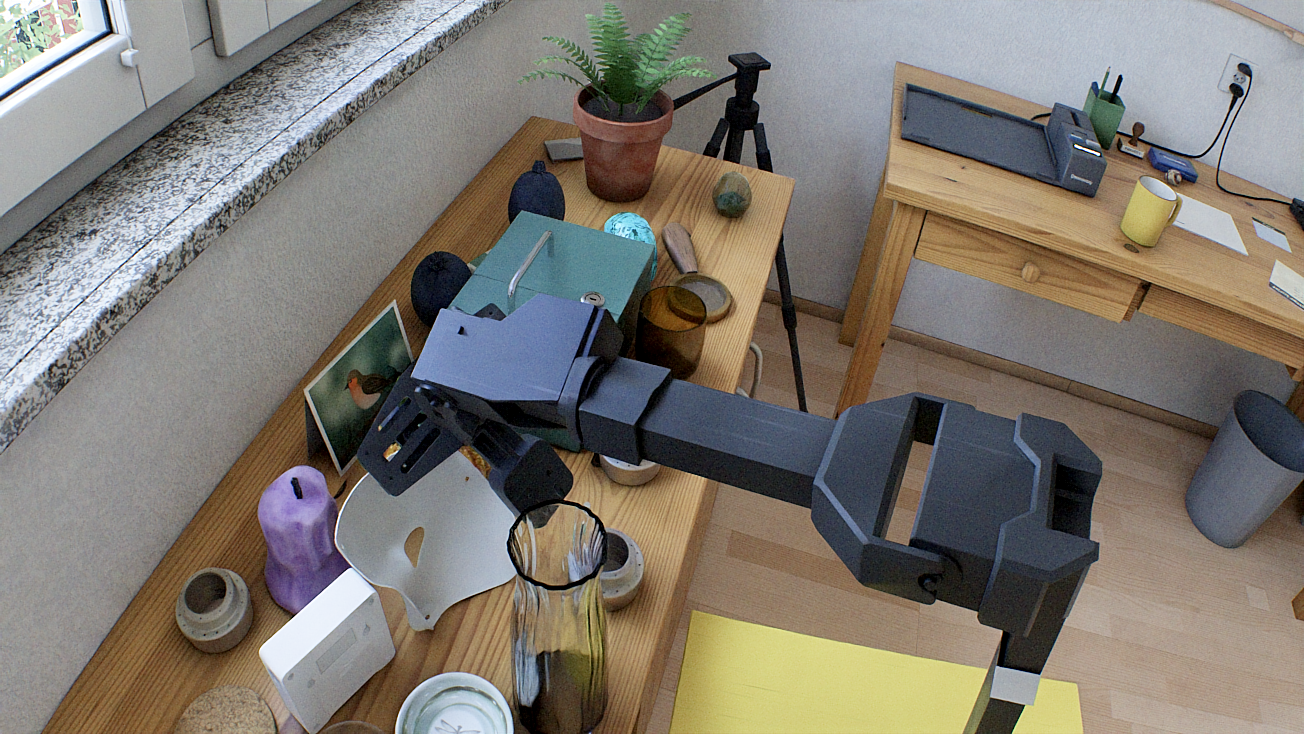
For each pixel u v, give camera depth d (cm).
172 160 67.7
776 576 164.1
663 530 77.6
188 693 59.1
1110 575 170.4
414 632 66.7
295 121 74.4
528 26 125.3
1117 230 132.5
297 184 77.7
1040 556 30.6
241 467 76.7
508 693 63.8
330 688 58.2
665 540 76.7
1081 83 167.0
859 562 34.1
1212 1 144.0
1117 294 133.0
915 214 137.2
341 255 89.5
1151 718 144.0
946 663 76.1
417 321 95.4
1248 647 157.0
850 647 76.8
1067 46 163.3
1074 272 133.5
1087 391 213.0
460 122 111.1
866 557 33.6
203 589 64.1
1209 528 178.6
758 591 161.1
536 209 103.0
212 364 70.7
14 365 47.2
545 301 45.1
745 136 202.2
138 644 61.2
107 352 56.7
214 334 70.1
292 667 53.0
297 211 78.9
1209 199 149.9
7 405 44.6
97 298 53.0
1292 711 144.6
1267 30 143.7
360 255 93.8
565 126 134.4
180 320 64.9
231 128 72.6
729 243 113.7
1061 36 162.5
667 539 76.9
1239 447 165.7
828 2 175.5
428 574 67.3
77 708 55.8
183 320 65.3
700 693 72.0
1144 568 172.4
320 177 81.4
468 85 110.4
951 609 161.4
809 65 186.0
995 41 168.4
